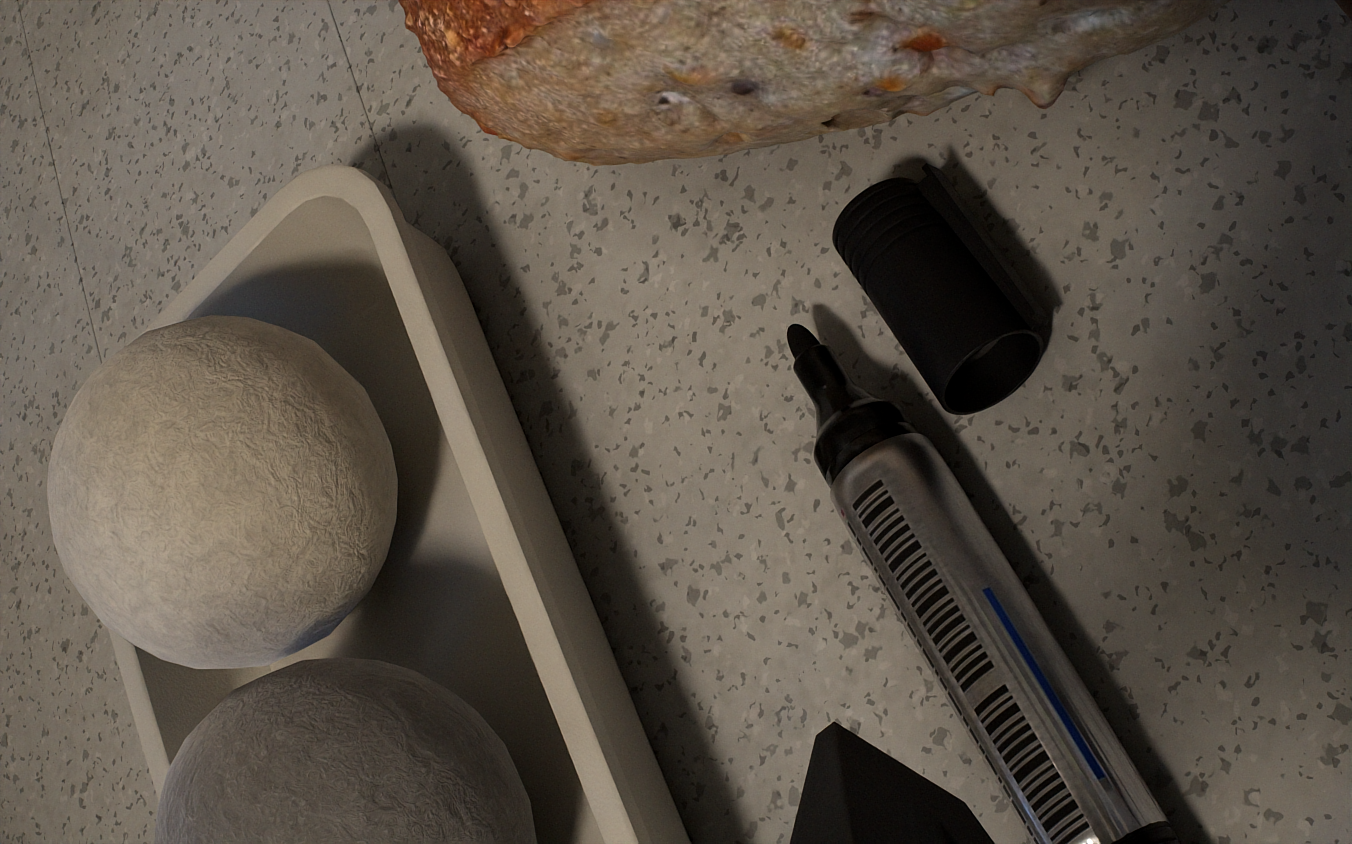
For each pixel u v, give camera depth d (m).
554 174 0.416
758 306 0.379
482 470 0.374
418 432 0.425
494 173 0.426
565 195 0.413
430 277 0.408
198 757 0.354
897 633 0.351
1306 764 0.303
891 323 0.342
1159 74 0.335
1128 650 0.324
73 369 0.510
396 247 0.397
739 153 0.387
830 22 0.312
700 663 0.376
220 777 0.347
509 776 0.365
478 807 0.353
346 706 0.353
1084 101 0.343
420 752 0.350
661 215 0.397
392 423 0.430
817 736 0.118
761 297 0.379
